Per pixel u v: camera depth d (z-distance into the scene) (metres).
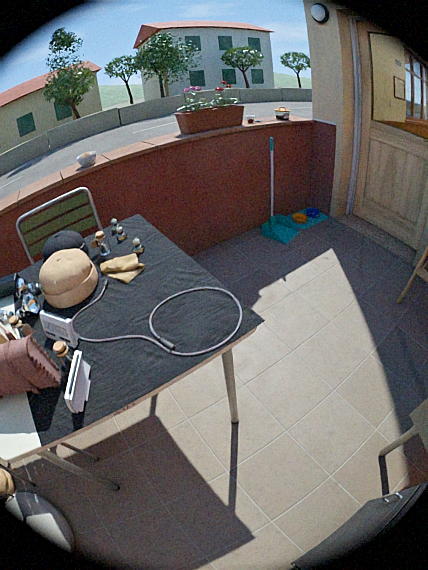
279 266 2.021
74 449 0.908
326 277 1.885
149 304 0.783
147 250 0.988
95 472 1.004
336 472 0.920
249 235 2.360
